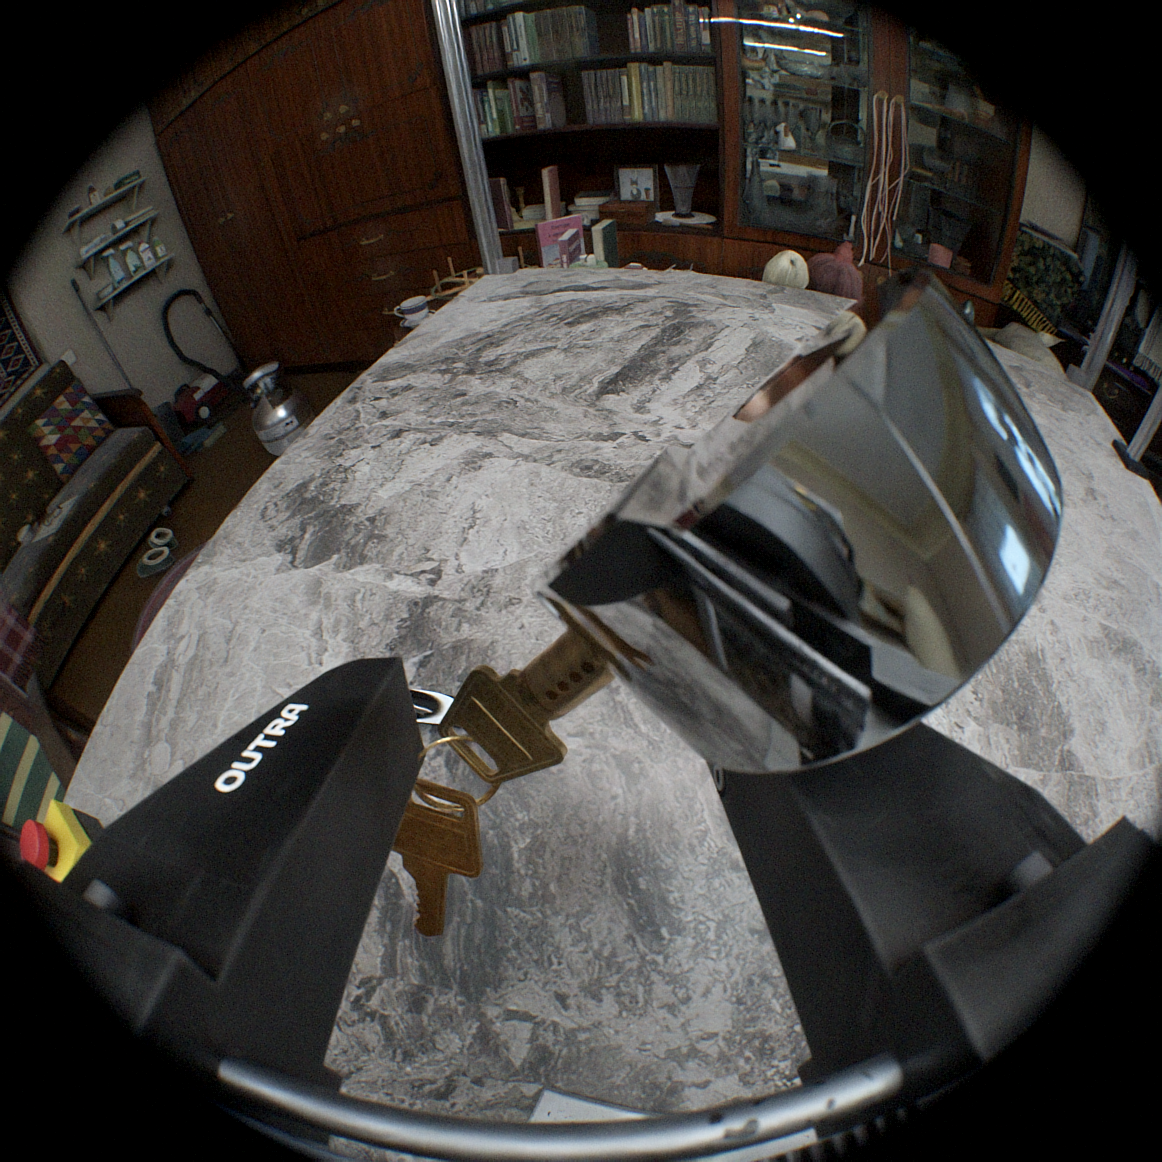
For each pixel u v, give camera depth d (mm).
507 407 466
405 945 191
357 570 353
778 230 1119
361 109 1031
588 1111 124
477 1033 160
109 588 1468
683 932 188
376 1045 152
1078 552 284
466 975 181
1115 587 253
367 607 330
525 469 402
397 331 1227
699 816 225
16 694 472
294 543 382
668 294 626
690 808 228
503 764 96
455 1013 167
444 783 249
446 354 565
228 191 1334
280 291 1807
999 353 515
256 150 1161
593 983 176
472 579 336
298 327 1980
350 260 1611
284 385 1549
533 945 191
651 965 180
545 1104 128
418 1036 157
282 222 1477
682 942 185
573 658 78
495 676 91
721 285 644
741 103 828
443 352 571
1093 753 183
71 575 1203
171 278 1817
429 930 100
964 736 222
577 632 55
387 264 1601
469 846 98
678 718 52
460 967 184
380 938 193
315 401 2068
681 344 520
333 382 2167
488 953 189
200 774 53
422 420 472
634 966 180
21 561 1046
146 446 1481
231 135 1079
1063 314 854
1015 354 518
